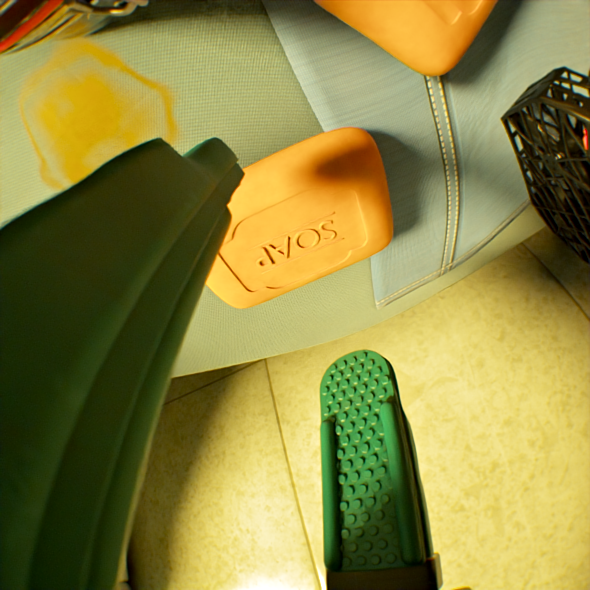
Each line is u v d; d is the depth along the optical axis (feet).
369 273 0.582
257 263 0.368
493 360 0.609
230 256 0.356
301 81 0.279
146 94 0.251
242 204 0.311
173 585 0.604
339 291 0.602
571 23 0.180
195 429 0.954
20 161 0.240
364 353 0.327
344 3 0.169
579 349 0.480
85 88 0.215
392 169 0.397
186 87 0.260
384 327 0.826
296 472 0.707
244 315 0.587
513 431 0.493
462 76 0.292
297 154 0.297
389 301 0.659
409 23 0.176
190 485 0.826
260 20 0.219
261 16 0.216
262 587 0.527
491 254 0.644
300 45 0.244
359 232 0.366
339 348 0.864
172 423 1.023
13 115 0.194
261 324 0.623
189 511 0.767
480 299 0.710
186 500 0.797
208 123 0.302
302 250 0.371
